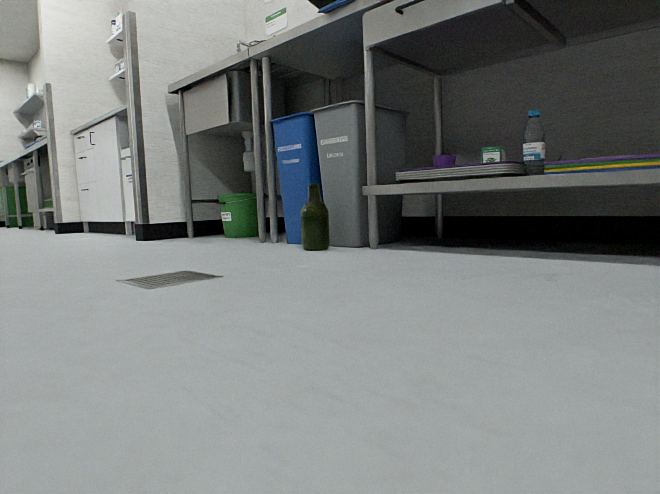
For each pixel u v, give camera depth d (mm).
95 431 352
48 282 1128
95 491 274
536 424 340
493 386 414
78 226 3844
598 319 620
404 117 1862
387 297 819
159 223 2564
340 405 388
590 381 414
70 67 3726
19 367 503
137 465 303
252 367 487
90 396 420
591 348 504
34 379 466
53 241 2792
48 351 561
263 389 427
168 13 2536
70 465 304
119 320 712
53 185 3705
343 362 493
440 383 426
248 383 443
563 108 1654
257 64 2033
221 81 2229
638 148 1500
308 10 2517
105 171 3303
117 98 4035
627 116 1512
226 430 350
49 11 3577
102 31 3899
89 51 3830
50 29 3592
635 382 406
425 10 1352
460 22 1345
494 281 936
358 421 358
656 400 368
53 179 3688
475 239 1907
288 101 2714
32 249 2214
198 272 1207
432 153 2065
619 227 1562
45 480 286
